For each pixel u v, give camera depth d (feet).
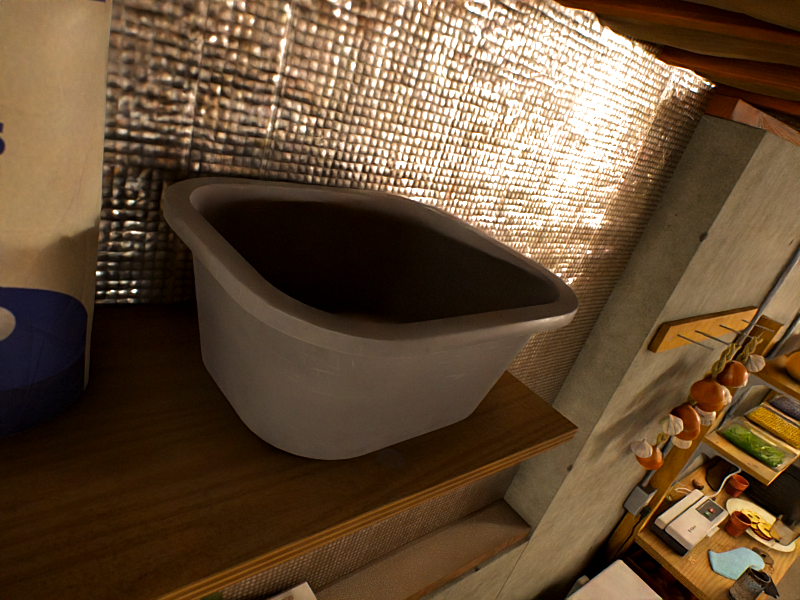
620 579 5.866
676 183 3.458
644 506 6.056
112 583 0.909
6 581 0.866
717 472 8.153
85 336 1.176
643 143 3.055
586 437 4.056
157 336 1.562
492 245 1.818
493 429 1.645
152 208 1.567
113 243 1.549
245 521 1.092
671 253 3.506
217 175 1.636
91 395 1.278
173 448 1.207
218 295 1.273
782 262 4.829
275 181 1.766
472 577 4.076
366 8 1.648
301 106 1.687
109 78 1.339
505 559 4.372
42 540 0.940
